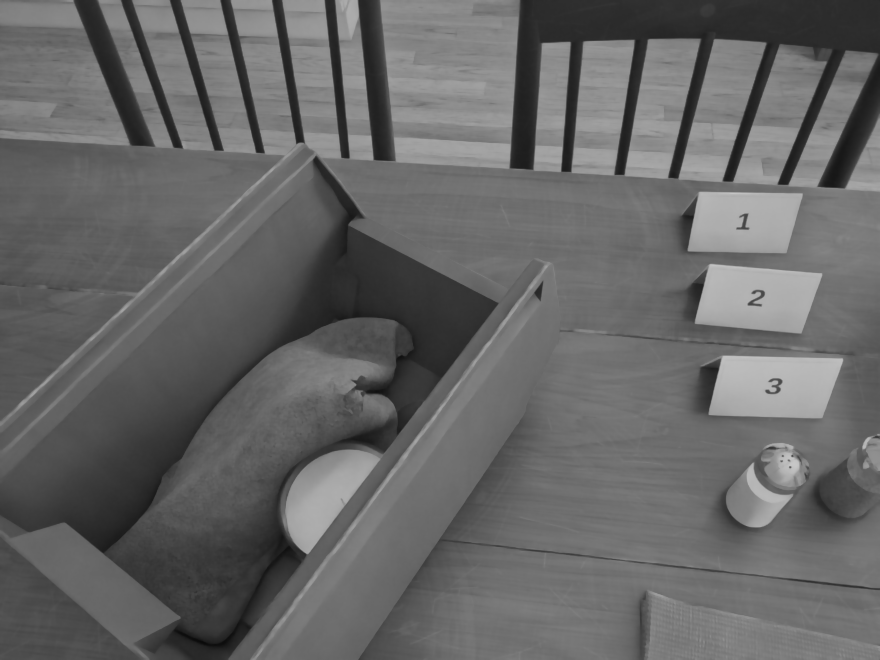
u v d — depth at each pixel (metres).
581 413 0.612
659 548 0.550
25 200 0.771
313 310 0.638
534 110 0.844
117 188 0.775
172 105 1.976
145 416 0.510
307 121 1.920
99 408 0.467
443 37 2.084
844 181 0.864
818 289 0.669
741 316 0.643
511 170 0.765
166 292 0.457
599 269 0.691
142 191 0.771
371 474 0.387
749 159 1.781
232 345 0.559
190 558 0.502
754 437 0.594
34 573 0.559
